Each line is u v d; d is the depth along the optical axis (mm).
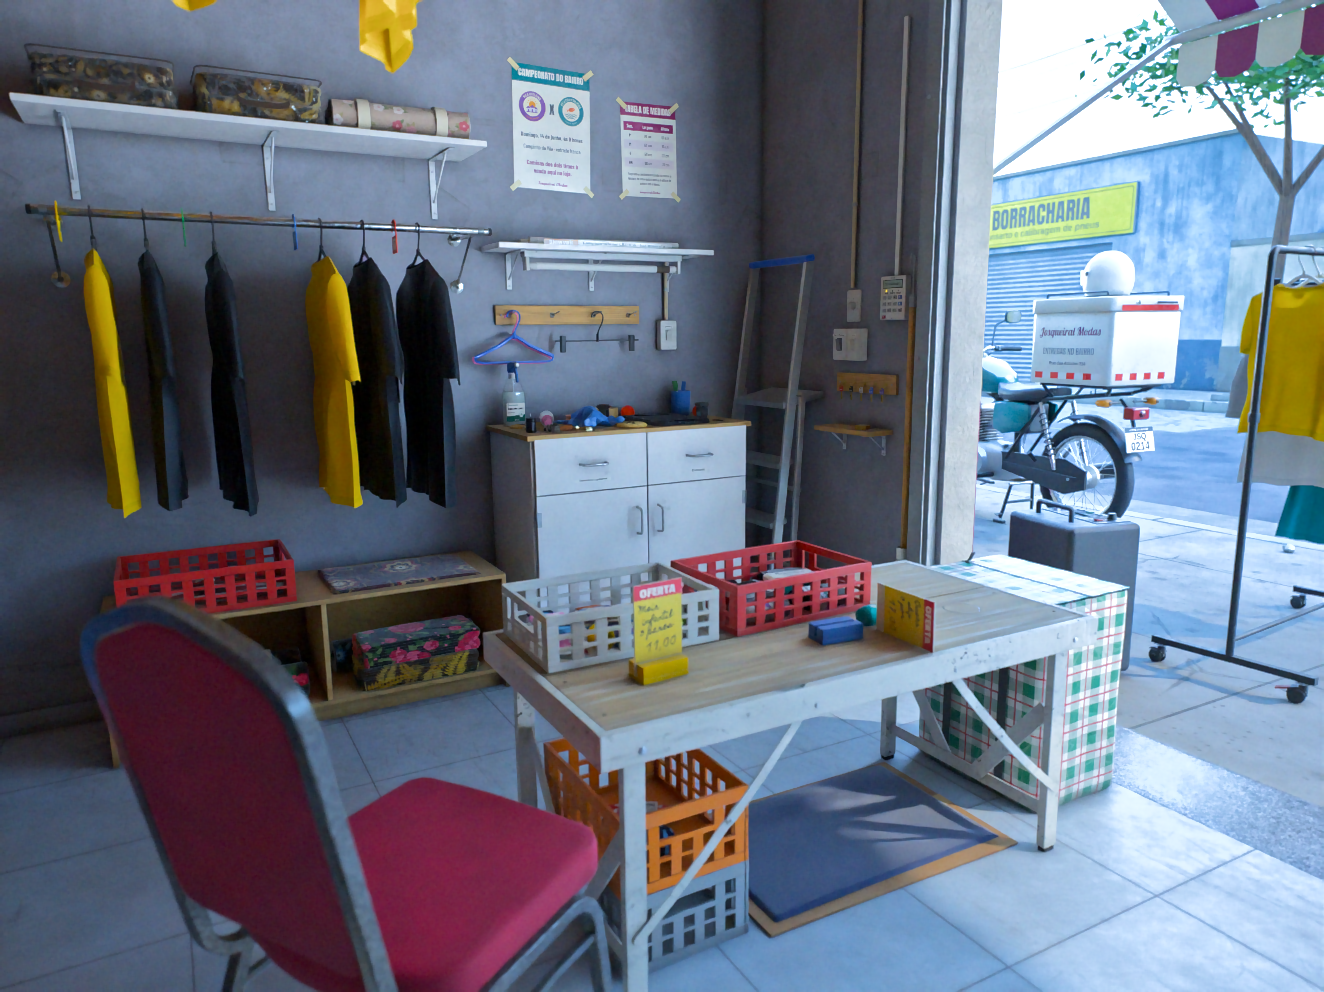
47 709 2834
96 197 2704
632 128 3482
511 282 3339
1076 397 5083
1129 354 4731
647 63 3474
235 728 930
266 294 2958
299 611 3136
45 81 2391
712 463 3365
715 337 3802
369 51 1529
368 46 1526
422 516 3314
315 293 2777
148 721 1021
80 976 1754
